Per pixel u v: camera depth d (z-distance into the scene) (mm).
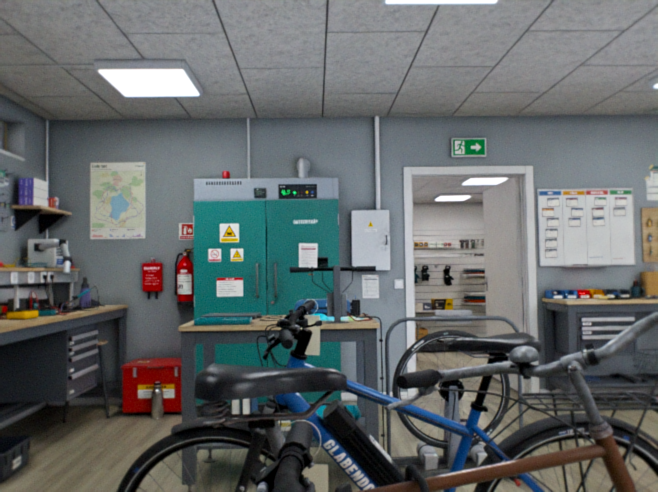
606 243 5331
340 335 3058
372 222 5202
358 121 5344
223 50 3690
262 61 3893
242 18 3228
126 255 5256
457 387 3347
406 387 1108
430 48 3707
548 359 5214
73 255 5247
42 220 5123
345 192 5316
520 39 3582
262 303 4680
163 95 4392
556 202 5334
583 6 3141
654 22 3361
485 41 3606
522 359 1161
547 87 4546
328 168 5322
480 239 12360
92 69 4006
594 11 3204
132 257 5256
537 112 5276
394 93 4648
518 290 5436
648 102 5005
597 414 1062
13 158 4695
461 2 2928
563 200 5339
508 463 1037
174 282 5255
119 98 4670
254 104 4893
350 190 5318
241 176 5304
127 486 1800
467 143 5319
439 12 3188
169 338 5234
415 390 5245
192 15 3181
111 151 5290
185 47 3632
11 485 3244
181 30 3376
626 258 5329
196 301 4671
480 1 2920
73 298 4526
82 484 3243
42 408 5091
